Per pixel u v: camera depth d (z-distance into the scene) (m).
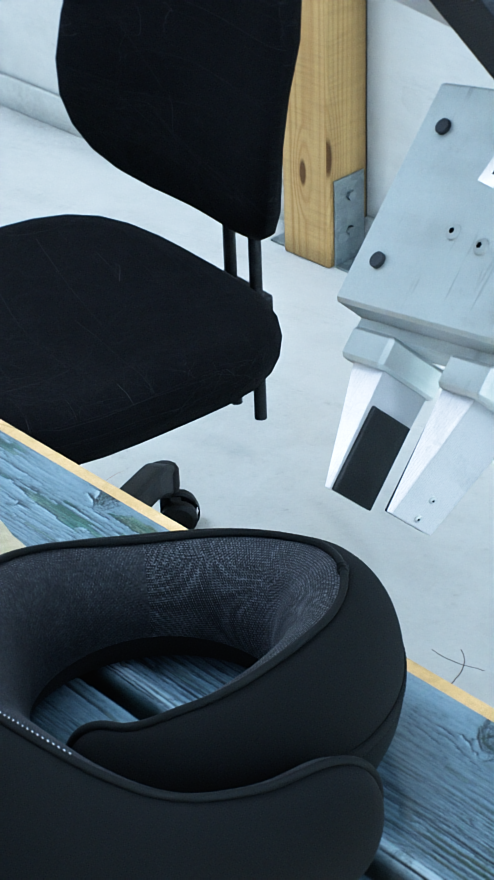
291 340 2.866
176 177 1.961
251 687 0.825
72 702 0.967
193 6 1.857
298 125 2.981
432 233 0.609
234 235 2.071
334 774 0.805
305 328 2.898
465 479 0.596
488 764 0.916
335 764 0.808
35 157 3.522
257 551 0.942
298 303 2.971
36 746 0.793
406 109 2.920
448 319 0.588
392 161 2.991
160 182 2.001
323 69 2.885
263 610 0.933
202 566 0.956
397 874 0.854
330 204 3.009
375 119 2.981
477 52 0.597
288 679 0.827
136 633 0.970
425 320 0.595
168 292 1.950
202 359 1.814
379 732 0.862
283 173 3.057
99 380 1.786
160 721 0.826
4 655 0.872
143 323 1.894
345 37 2.883
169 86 1.903
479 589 2.297
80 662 0.962
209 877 0.782
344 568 0.884
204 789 0.828
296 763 0.832
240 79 1.788
